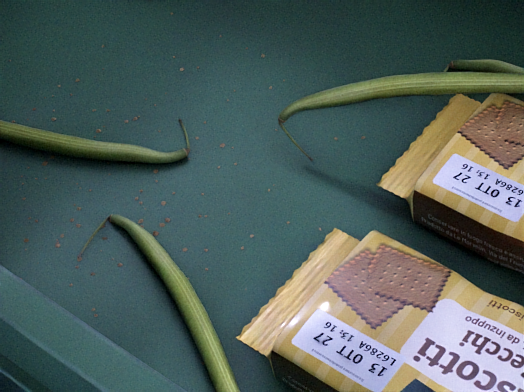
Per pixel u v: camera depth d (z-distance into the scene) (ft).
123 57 1.598
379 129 1.457
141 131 1.500
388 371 1.133
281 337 1.175
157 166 1.456
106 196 1.432
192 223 1.389
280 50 1.573
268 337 1.220
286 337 1.174
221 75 1.552
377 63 1.536
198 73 1.560
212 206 1.403
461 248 1.322
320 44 1.572
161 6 1.661
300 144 1.455
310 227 1.366
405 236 1.342
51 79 1.584
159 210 1.408
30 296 0.686
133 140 1.490
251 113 1.500
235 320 1.291
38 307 0.680
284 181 1.417
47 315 0.676
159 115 1.515
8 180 1.468
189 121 1.502
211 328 1.257
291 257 1.340
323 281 1.262
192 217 1.395
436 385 1.117
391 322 1.169
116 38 1.626
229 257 1.350
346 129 1.463
